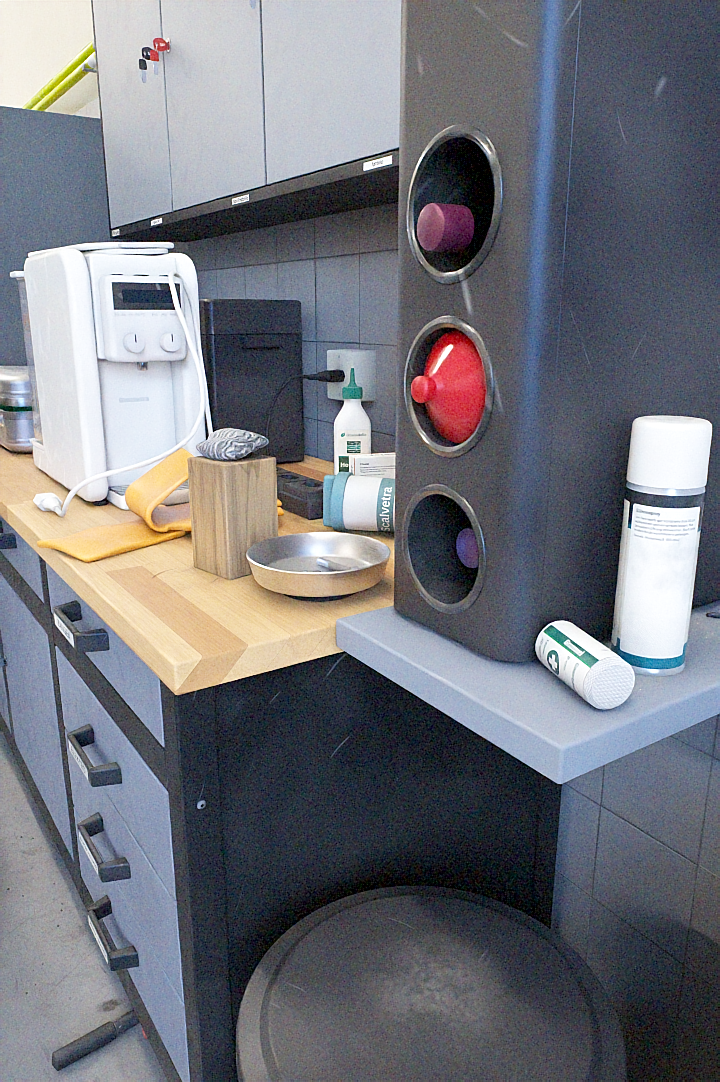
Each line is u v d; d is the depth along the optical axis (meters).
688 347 0.639
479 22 0.535
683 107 0.573
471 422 0.609
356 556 0.878
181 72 1.434
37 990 1.375
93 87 2.411
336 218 1.436
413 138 0.608
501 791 1.073
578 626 0.643
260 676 0.816
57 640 1.186
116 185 1.801
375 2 0.961
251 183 1.283
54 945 1.473
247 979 0.900
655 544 0.582
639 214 0.573
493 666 0.625
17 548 1.345
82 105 2.521
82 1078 1.217
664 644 0.601
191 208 1.487
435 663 0.630
